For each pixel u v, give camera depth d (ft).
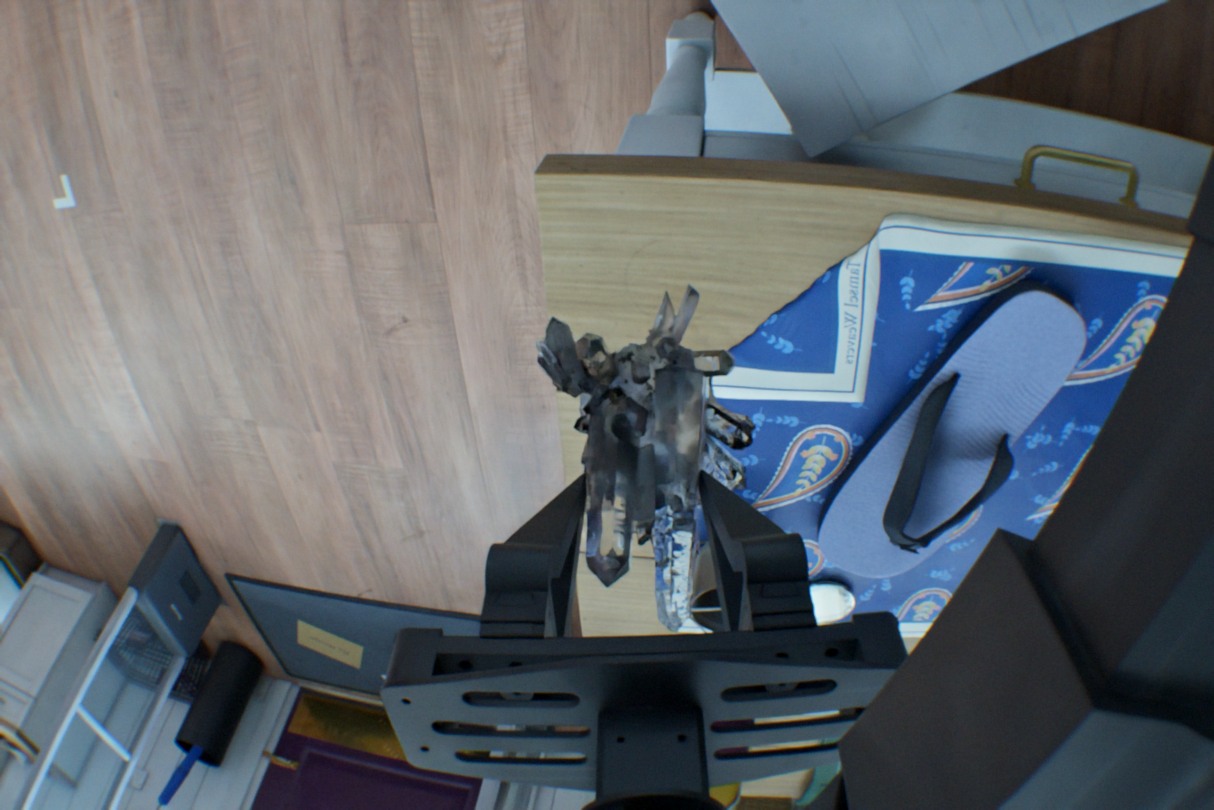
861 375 1.588
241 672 8.061
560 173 1.431
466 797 7.551
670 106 2.041
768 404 1.677
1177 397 0.168
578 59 3.723
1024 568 0.208
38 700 6.716
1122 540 0.175
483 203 4.329
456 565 6.415
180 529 6.987
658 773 0.592
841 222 1.391
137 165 4.466
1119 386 1.472
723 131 1.892
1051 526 0.211
